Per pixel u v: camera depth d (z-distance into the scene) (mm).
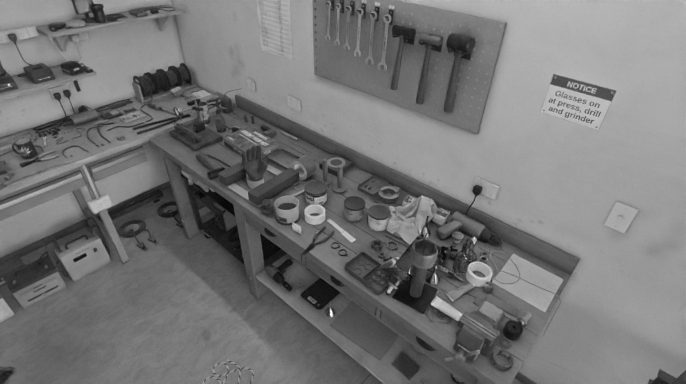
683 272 1418
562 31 1338
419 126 1921
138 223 3187
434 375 2011
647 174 1358
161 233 3117
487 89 1587
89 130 2583
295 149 2467
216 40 2753
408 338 1649
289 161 2349
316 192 1983
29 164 2251
